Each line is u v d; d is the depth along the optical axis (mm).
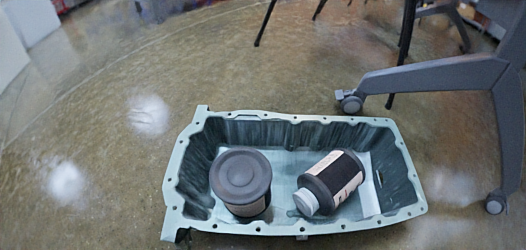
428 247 267
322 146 406
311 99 556
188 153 326
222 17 1052
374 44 843
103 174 387
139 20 1199
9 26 743
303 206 297
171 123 498
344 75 642
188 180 312
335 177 291
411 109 534
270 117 361
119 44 912
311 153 411
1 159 367
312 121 360
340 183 287
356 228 226
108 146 444
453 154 411
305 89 586
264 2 1279
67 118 520
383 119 358
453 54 921
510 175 208
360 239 303
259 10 1132
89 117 520
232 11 1130
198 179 345
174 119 507
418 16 1027
